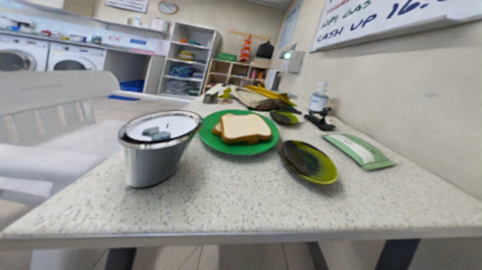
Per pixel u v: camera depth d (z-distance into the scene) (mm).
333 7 750
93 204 118
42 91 437
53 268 223
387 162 251
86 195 124
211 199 138
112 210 116
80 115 1097
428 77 298
